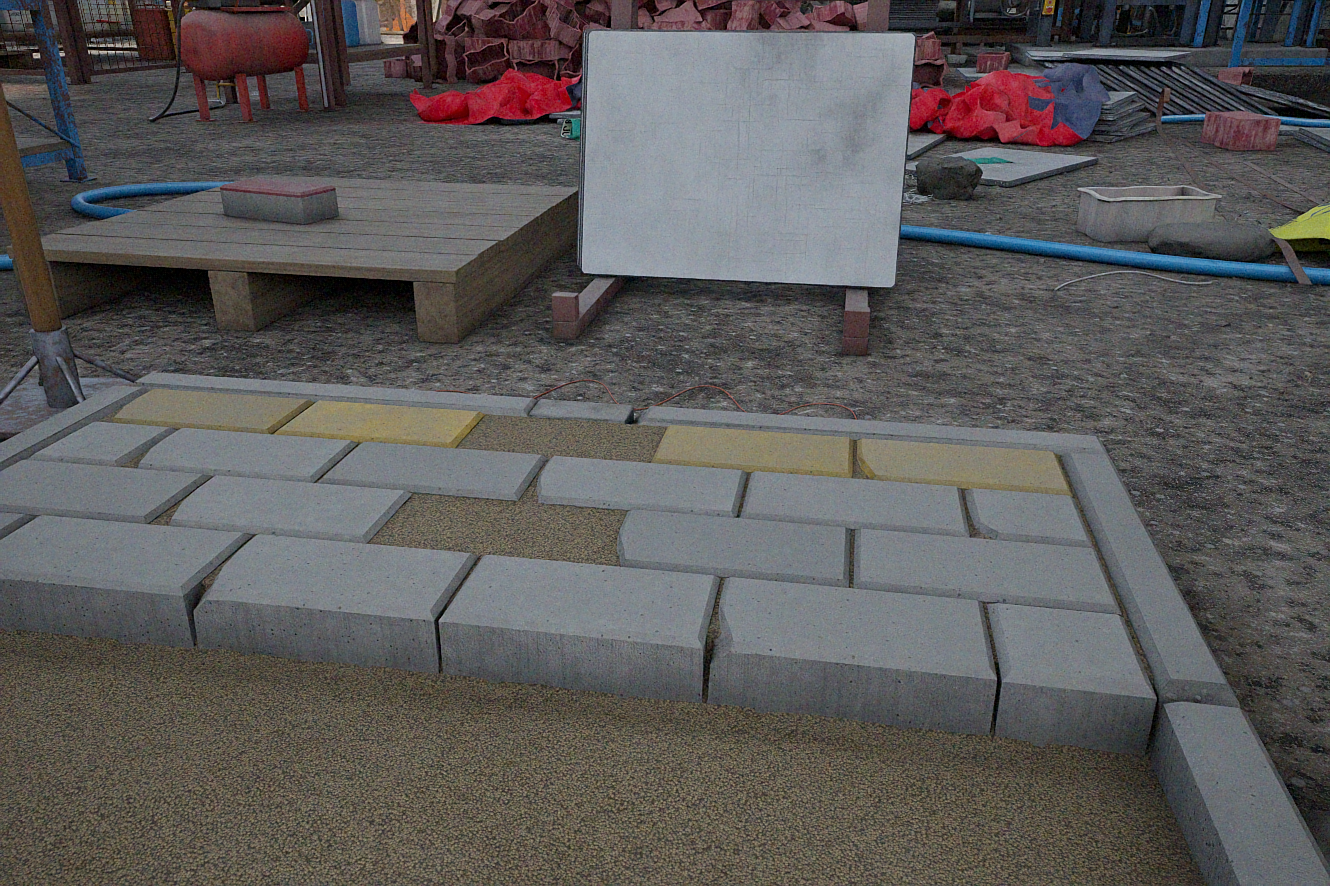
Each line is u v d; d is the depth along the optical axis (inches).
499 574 32.20
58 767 26.79
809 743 28.10
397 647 30.78
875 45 73.01
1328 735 32.16
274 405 45.36
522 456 40.45
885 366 63.71
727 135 75.56
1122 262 86.96
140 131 167.21
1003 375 62.25
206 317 72.69
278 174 129.75
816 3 513.57
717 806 25.86
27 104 202.64
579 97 187.73
